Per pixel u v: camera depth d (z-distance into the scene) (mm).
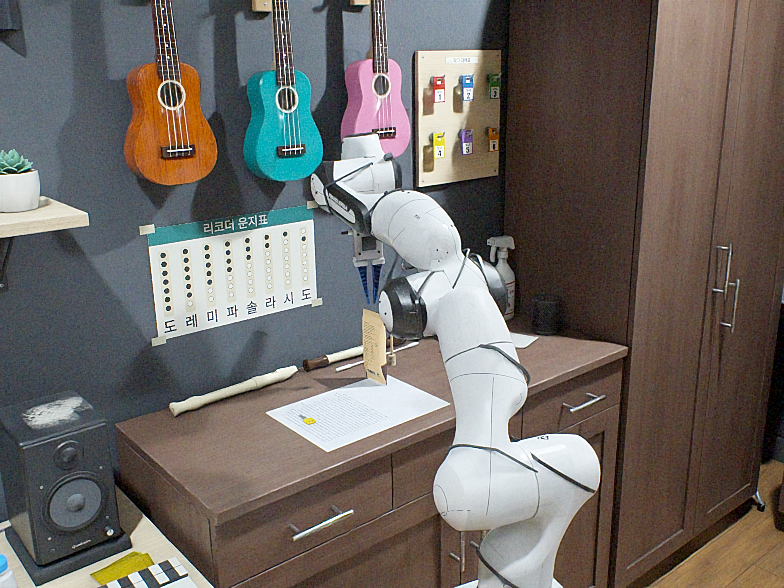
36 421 1379
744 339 2519
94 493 1392
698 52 2006
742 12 2085
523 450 1112
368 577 1650
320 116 1876
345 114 1872
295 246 1906
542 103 2156
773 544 2666
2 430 1369
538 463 1098
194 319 1772
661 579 2496
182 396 1796
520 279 2345
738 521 2798
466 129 2171
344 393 1817
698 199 2158
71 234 1561
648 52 1886
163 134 1546
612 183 2032
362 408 1737
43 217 1300
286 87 1704
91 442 1370
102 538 1421
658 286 2120
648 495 2329
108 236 1609
